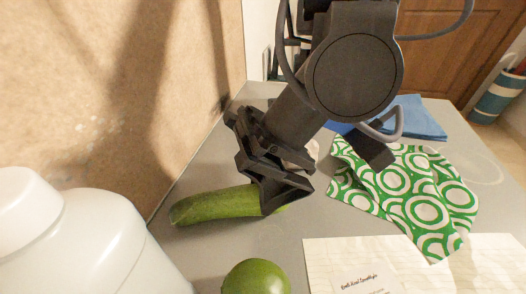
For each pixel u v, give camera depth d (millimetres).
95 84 206
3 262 85
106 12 206
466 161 393
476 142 432
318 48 127
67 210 102
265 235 293
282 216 314
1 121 149
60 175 188
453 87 2051
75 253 97
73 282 93
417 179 337
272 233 295
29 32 157
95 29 199
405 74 2074
